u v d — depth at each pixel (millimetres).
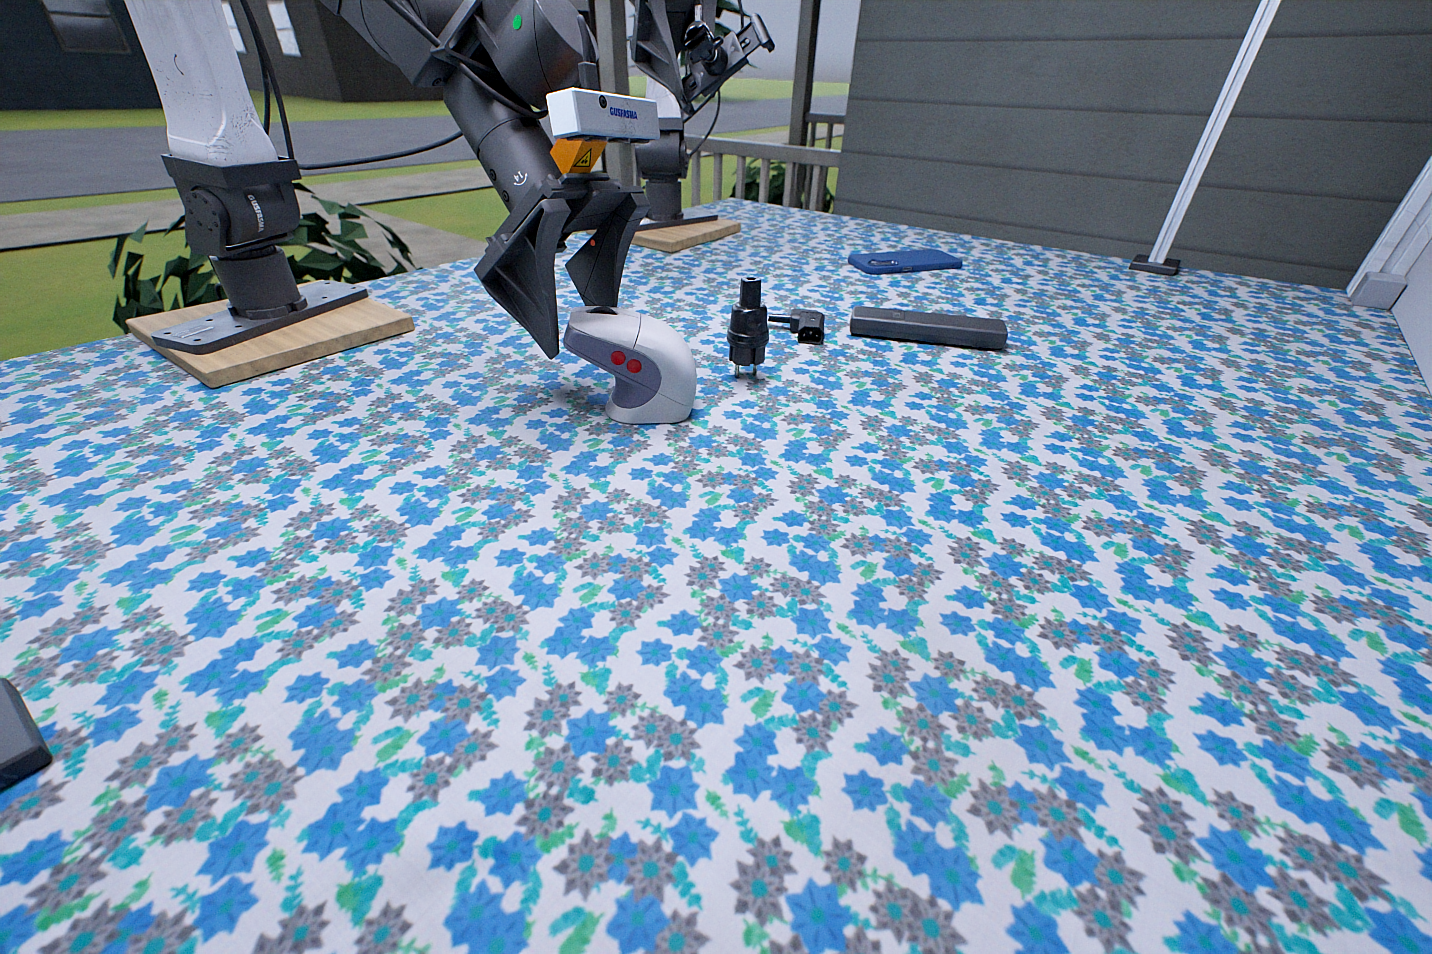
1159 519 433
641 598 359
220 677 310
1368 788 276
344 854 243
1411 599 374
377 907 229
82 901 230
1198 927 230
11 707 281
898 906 232
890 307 797
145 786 265
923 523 424
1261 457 505
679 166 1009
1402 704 313
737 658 325
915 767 277
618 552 392
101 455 472
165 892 232
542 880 236
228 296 630
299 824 252
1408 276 810
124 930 223
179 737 283
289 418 525
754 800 263
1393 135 1392
